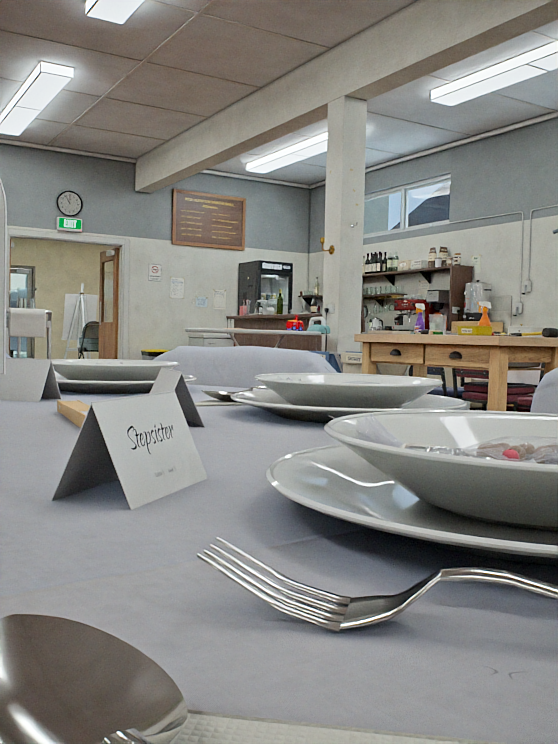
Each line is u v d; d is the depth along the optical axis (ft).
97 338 40.339
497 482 0.880
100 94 24.810
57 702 0.496
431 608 0.742
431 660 0.620
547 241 25.911
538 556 0.756
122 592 0.767
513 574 0.670
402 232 32.605
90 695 0.500
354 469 1.317
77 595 0.754
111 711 0.482
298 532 1.022
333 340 20.376
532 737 0.501
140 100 25.364
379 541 0.985
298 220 38.670
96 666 0.523
